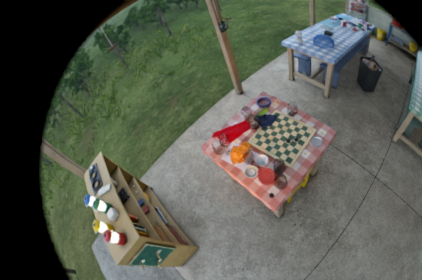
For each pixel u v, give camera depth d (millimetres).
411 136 2003
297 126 1468
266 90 2748
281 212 1835
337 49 1908
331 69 2015
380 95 2392
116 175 1675
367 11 2872
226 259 1845
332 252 1682
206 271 1815
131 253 1050
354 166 2016
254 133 1522
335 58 1821
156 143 2742
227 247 1900
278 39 3513
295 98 2587
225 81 3062
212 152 1516
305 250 1750
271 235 1881
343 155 2099
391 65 2699
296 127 1466
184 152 2515
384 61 2771
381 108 2285
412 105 1381
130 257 1061
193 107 2915
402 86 2417
